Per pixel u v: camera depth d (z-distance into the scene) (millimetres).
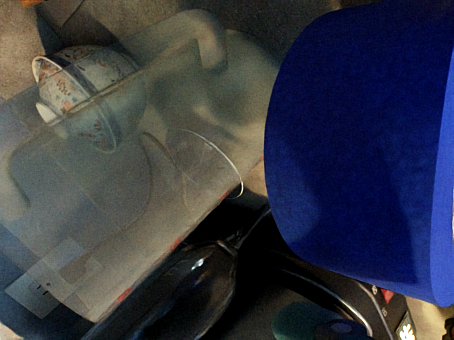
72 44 382
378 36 83
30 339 419
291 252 306
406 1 89
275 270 345
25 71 377
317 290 314
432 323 316
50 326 435
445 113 68
